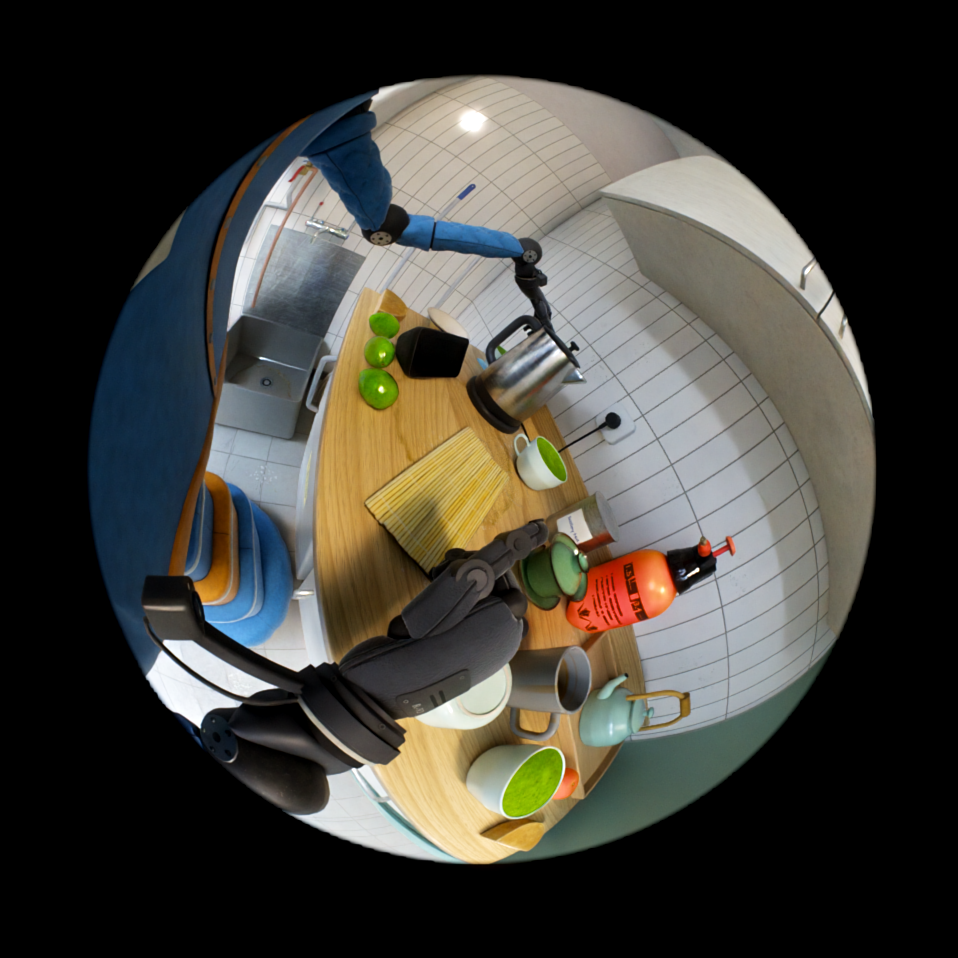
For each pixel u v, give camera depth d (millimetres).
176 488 75
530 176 488
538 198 599
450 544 264
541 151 350
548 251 764
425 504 270
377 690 70
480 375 498
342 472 224
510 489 429
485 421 490
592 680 304
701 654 264
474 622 102
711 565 226
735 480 310
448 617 100
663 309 439
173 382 53
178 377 58
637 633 391
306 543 406
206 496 226
